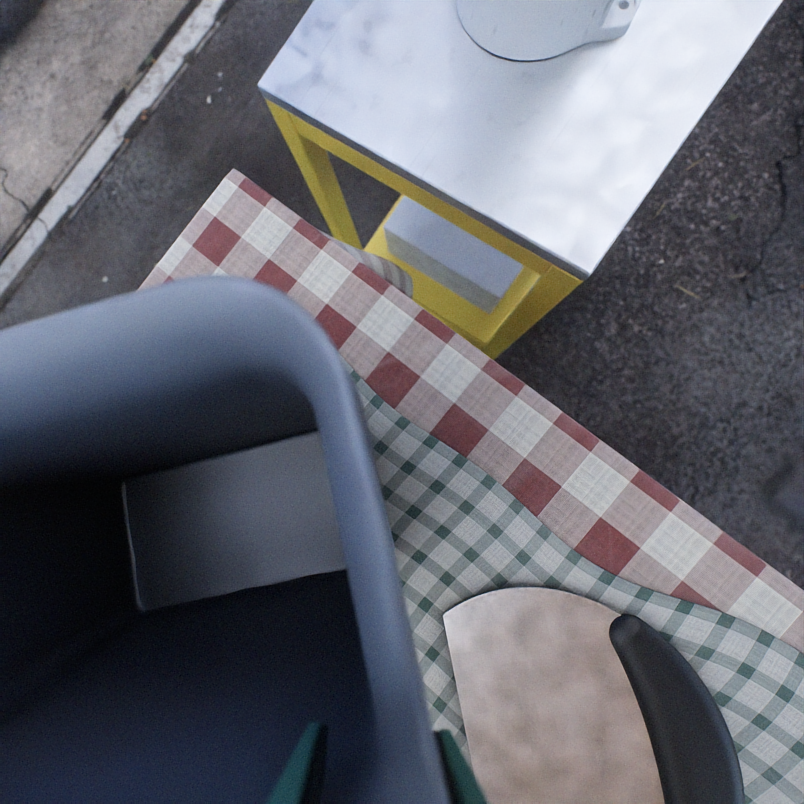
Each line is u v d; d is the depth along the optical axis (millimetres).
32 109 1170
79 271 1102
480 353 199
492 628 183
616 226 294
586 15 287
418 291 735
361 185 1003
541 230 302
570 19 287
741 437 836
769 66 886
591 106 304
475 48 321
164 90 1110
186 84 1100
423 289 734
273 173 1040
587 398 886
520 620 181
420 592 193
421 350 204
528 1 278
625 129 299
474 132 315
